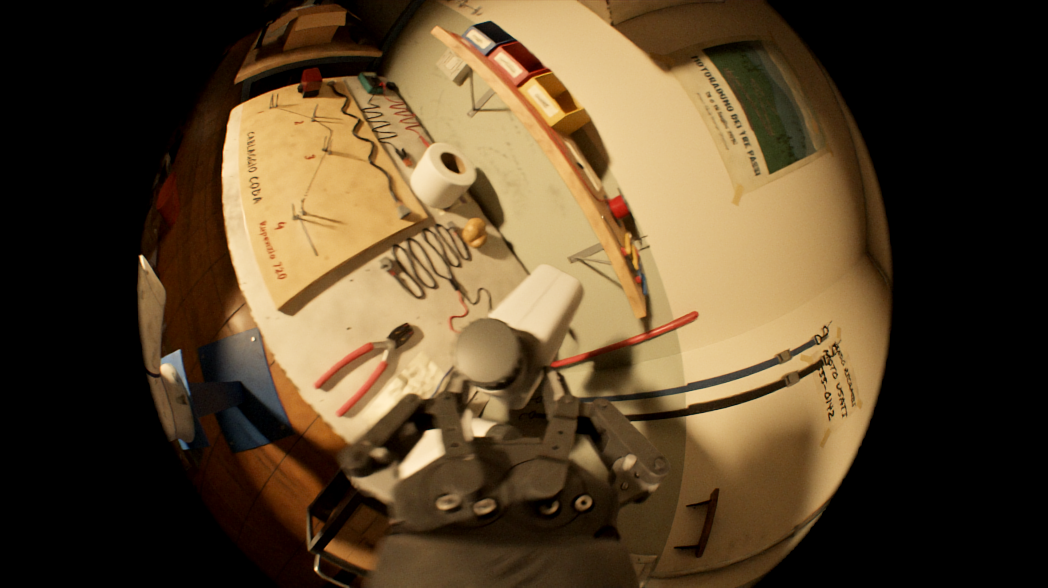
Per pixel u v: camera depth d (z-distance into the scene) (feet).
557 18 0.790
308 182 0.877
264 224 0.615
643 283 1.344
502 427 0.607
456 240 1.814
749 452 0.591
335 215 1.024
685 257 1.537
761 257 1.067
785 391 0.610
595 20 0.694
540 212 1.992
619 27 0.664
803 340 0.640
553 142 0.912
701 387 1.422
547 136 0.901
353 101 1.188
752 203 0.936
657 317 1.975
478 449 0.234
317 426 1.855
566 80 1.187
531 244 2.232
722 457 0.786
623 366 2.535
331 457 1.777
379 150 1.371
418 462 0.497
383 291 1.222
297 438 1.486
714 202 1.164
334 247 0.991
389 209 1.350
